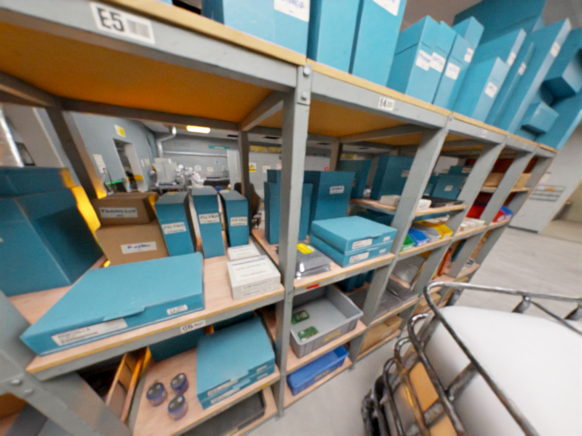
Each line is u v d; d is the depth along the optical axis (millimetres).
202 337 745
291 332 781
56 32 193
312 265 571
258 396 942
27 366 303
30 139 1530
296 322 968
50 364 311
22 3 168
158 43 216
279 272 541
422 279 1164
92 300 370
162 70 326
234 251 619
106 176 2460
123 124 3409
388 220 971
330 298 1128
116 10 193
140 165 4002
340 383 1094
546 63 804
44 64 321
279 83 293
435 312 510
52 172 496
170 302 382
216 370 628
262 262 556
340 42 415
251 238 899
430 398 534
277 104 393
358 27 426
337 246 633
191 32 224
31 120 1492
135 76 353
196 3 1132
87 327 328
